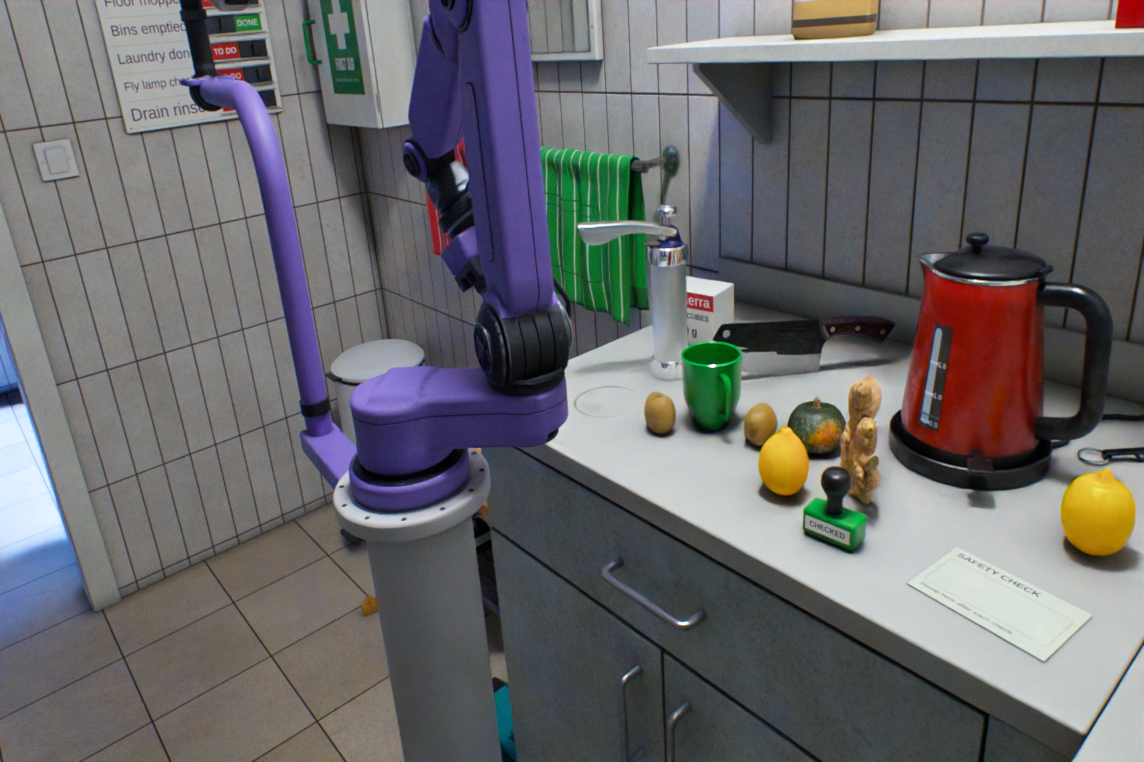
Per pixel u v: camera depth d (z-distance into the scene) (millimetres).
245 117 902
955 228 1192
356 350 2488
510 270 721
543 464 1112
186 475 2470
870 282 1323
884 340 1308
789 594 804
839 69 1267
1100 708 625
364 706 1957
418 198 2413
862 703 775
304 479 2737
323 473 959
